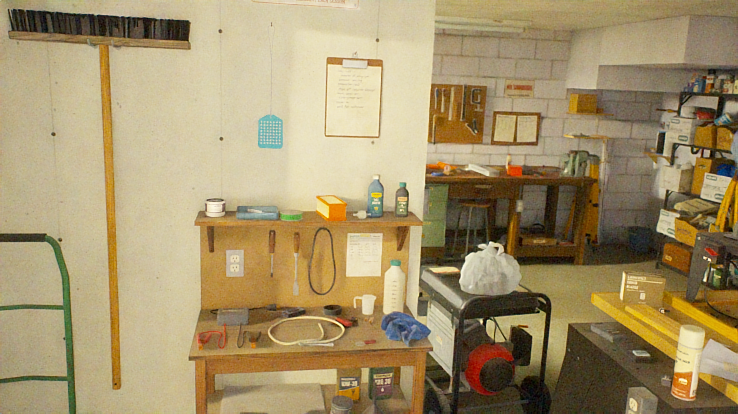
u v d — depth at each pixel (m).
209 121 2.438
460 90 6.498
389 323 2.378
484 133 6.667
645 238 6.895
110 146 2.332
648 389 1.924
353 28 2.461
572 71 6.564
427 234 5.940
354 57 2.482
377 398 2.620
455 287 3.161
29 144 2.342
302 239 2.592
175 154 2.441
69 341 2.293
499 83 6.582
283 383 2.720
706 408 1.827
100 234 2.454
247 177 2.509
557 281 5.751
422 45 2.523
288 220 2.384
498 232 6.661
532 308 3.109
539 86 6.667
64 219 2.419
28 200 2.382
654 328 2.278
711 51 4.891
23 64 2.284
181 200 2.482
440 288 3.240
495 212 6.704
